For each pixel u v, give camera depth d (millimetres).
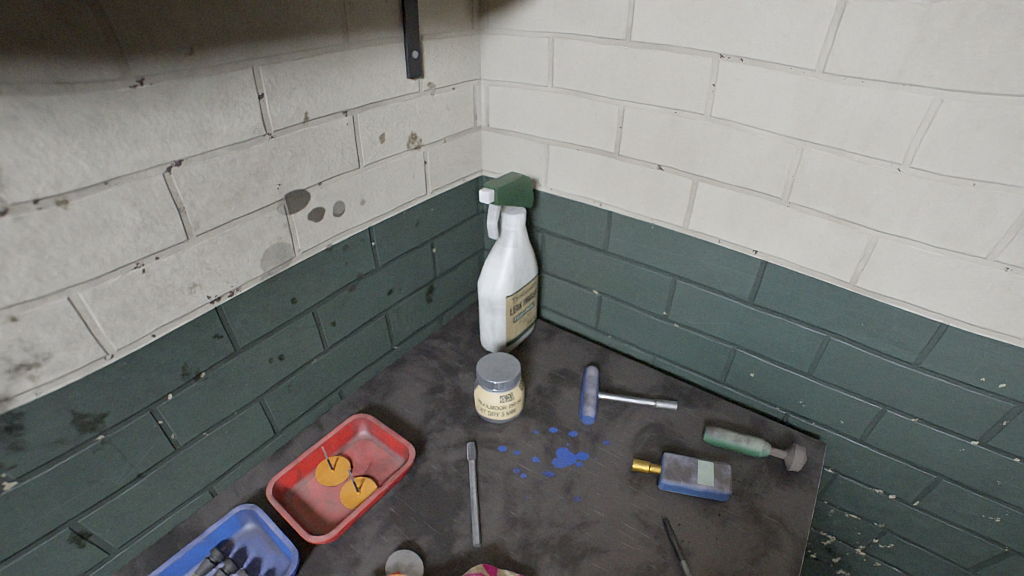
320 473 534
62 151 304
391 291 687
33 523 369
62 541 391
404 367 706
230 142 408
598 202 665
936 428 513
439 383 681
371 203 595
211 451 502
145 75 328
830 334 548
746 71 465
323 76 465
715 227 579
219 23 357
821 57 415
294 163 478
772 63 445
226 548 448
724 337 648
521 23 590
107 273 353
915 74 377
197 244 416
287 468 512
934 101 378
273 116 436
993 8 335
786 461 548
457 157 702
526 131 676
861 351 532
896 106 397
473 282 861
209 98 375
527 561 466
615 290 724
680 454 583
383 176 595
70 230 322
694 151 547
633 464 551
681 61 501
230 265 455
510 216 634
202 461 494
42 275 318
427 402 650
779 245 539
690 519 506
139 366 401
